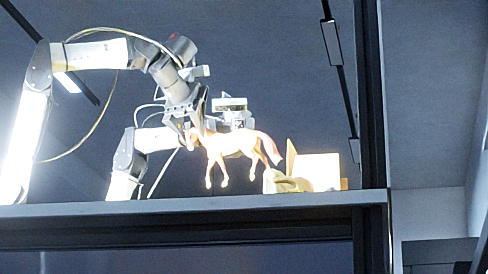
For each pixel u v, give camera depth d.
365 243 1.372
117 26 5.260
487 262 1.222
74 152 7.509
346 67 5.823
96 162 7.770
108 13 5.100
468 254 5.547
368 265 1.361
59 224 1.458
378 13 1.467
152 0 4.954
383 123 1.407
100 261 1.807
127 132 2.538
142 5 5.010
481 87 6.075
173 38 2.131
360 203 1.373
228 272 1.909
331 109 6.546
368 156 1.394
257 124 6.852
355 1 1.481
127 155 2.515
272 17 5.152
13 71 5.883
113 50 2.077
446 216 8.407
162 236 1.421
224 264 1.825
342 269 1.879
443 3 4.959
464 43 5.453
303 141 7.226
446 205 8.440
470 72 5.879
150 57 2.079
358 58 1.448
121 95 6.295
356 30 1.465
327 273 1.921
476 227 7.211
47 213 1.457
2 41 5.440
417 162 7.751
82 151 7.483
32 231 1.474
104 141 7.238
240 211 1.413
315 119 6.745
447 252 5.577
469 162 7.648
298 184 1.611
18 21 4.534
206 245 1.436
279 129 6.957
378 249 1.355
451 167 7.891
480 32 5.302
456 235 8.331
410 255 5.618
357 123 6.824
